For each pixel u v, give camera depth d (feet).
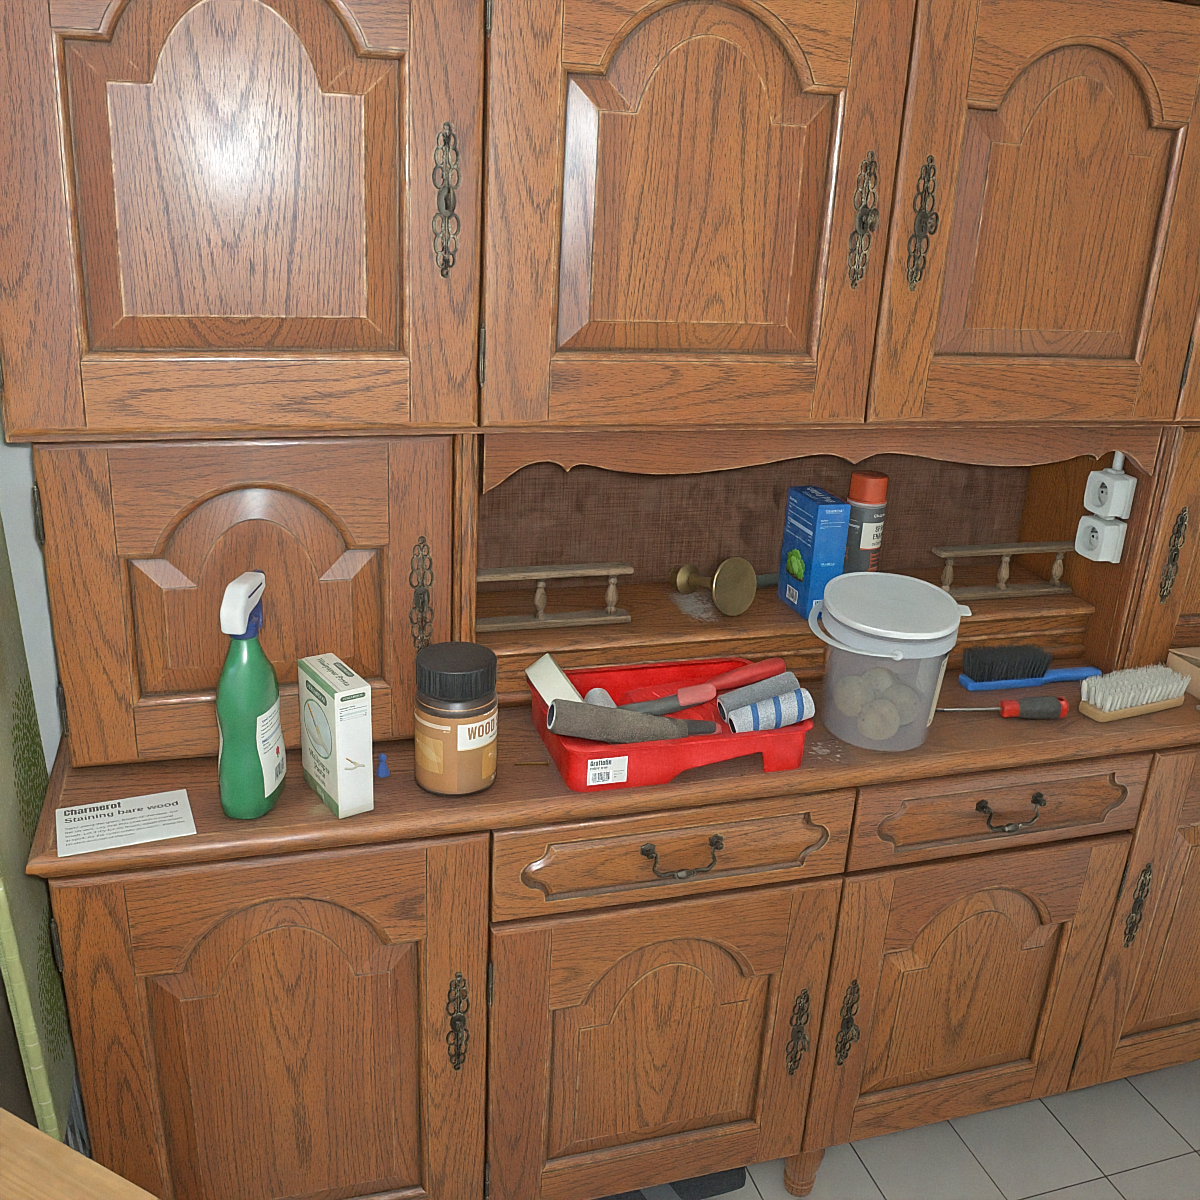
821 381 4.787
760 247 4.511
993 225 4.776
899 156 4.558
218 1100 4.742
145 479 4.315
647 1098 5.461
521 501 5.876
